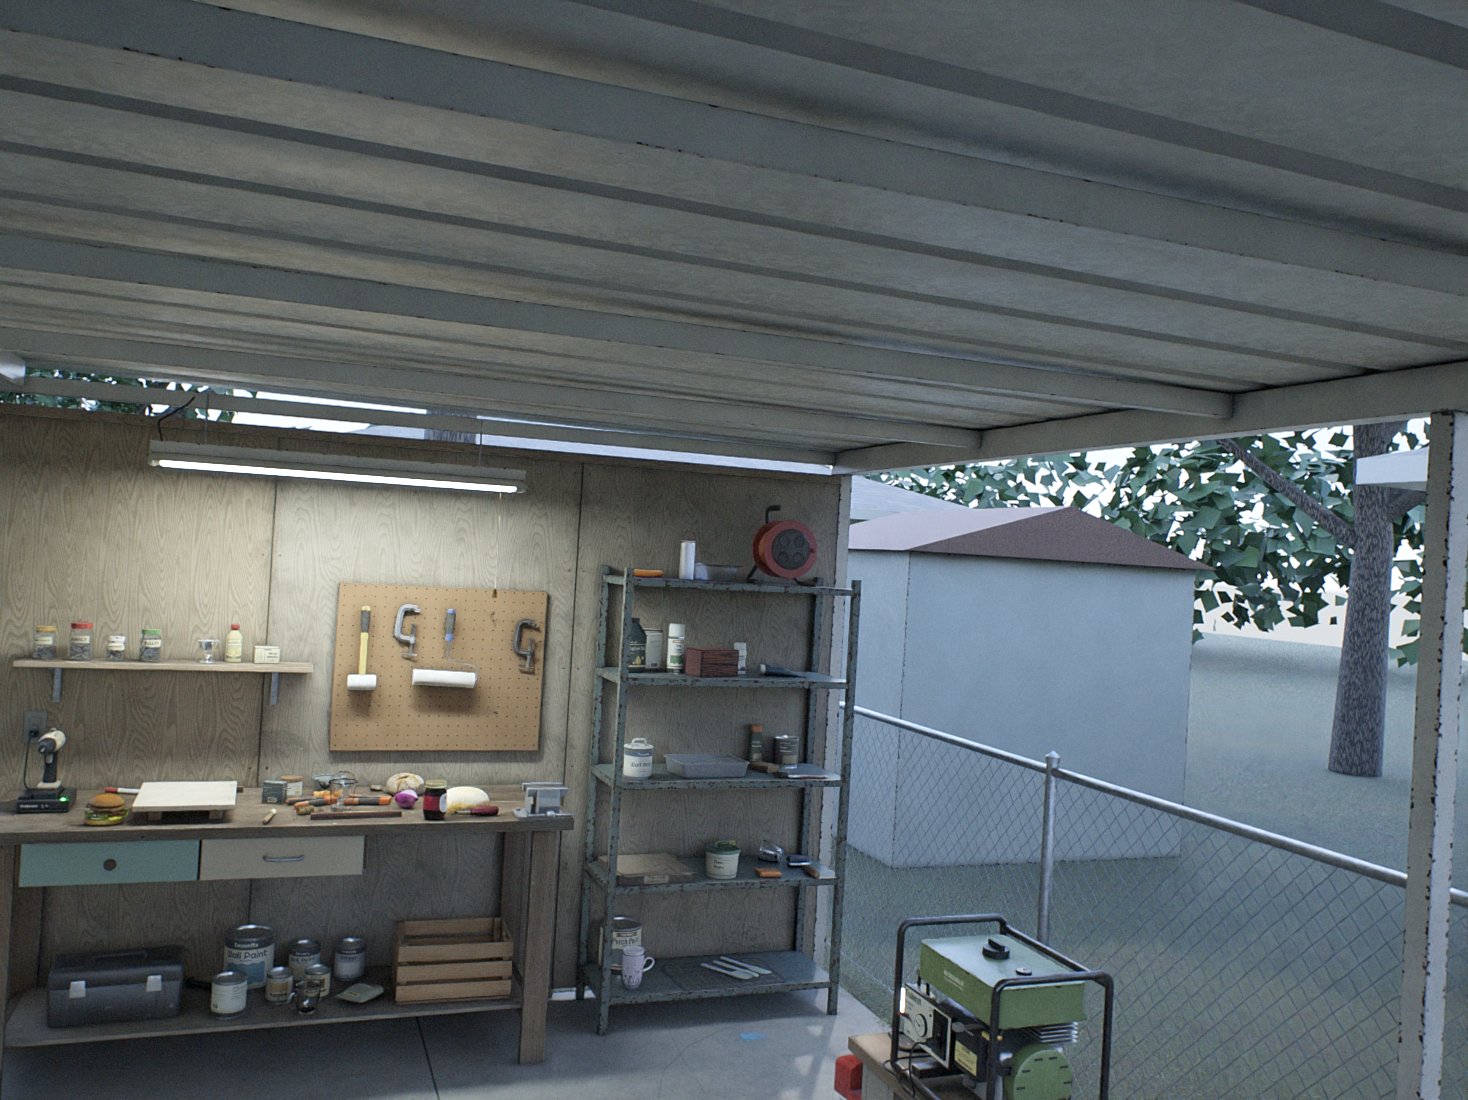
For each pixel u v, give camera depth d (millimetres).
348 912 4575
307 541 4512
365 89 1190
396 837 4635
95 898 4271
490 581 4754
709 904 5091
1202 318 2296
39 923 4162
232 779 4427
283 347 3469
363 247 2241
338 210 1968
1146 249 1862
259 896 4463
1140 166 1502
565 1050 4361
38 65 1426
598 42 1251
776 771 4941
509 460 4777
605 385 3778
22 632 4184
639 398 3768
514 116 1242
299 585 4503
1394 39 1136
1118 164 1500
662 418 4555
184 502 4362
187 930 4377
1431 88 1220
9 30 1083
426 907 4677
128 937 4309
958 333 2597
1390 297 2044
